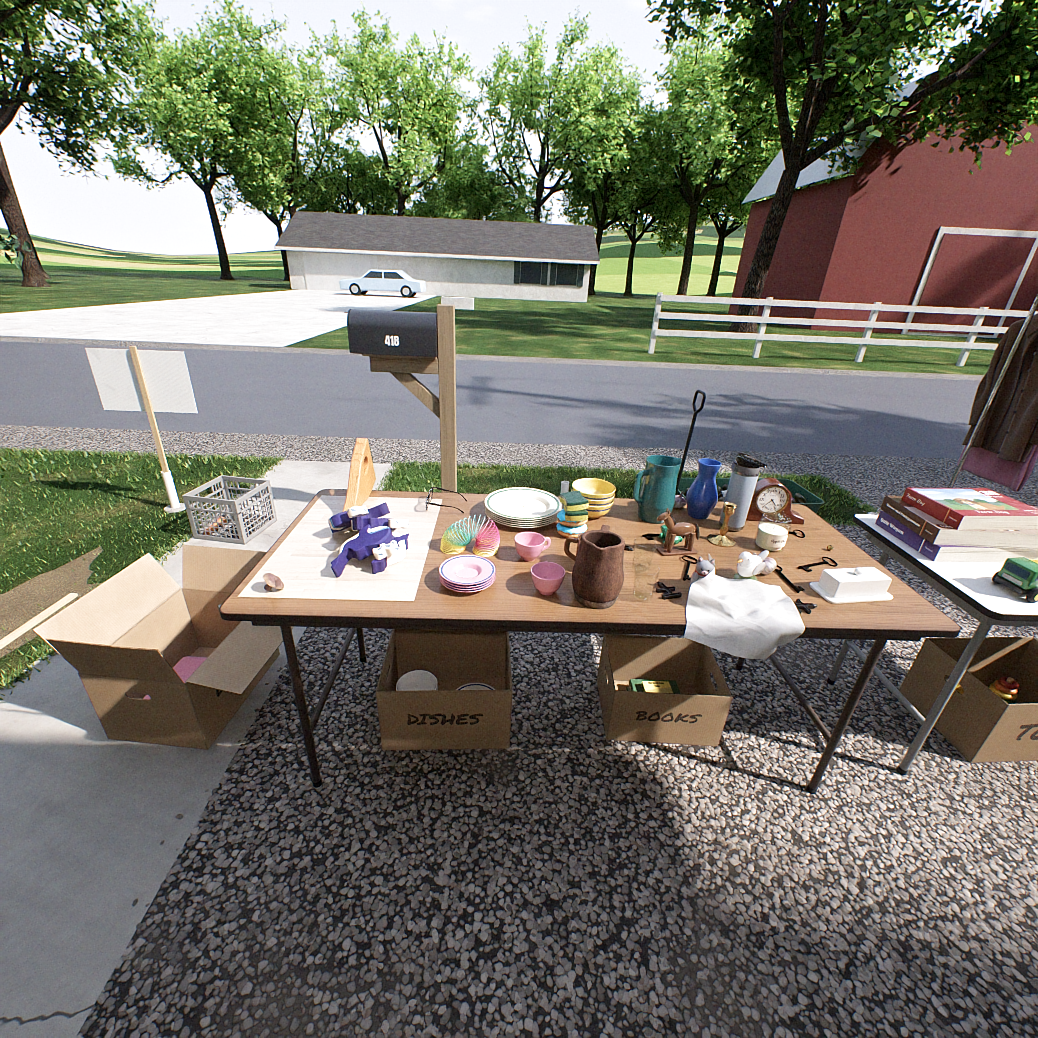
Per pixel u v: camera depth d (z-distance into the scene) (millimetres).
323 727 1791
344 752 1703
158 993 1126
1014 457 2892
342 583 1305
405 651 1948
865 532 3411
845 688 2073
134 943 1206
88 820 1463
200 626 2082
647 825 1518
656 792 1617
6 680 1908
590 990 1162
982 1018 1146
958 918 1327
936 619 1274
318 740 1741
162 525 3091
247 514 2918
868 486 4211
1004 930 1306
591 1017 1119
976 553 1542
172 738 1678
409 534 1488
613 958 1218
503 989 1157
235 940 1219
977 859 1467
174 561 2730
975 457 3228
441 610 1223
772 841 1490
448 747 1725
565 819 1525
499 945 1232
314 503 1740
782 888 1375
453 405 2890
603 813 1547
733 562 1492
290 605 1216
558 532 1594
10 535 2908
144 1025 1078
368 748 1721
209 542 2929
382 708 1627
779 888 1375
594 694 1986
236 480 3116
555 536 1594
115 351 2900
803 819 1556
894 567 2996
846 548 1602
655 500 1661
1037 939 1291
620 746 1771
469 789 1600
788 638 1235
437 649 1951
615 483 4035
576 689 2006
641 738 1781
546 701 1943
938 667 1891
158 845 1409
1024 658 2009
